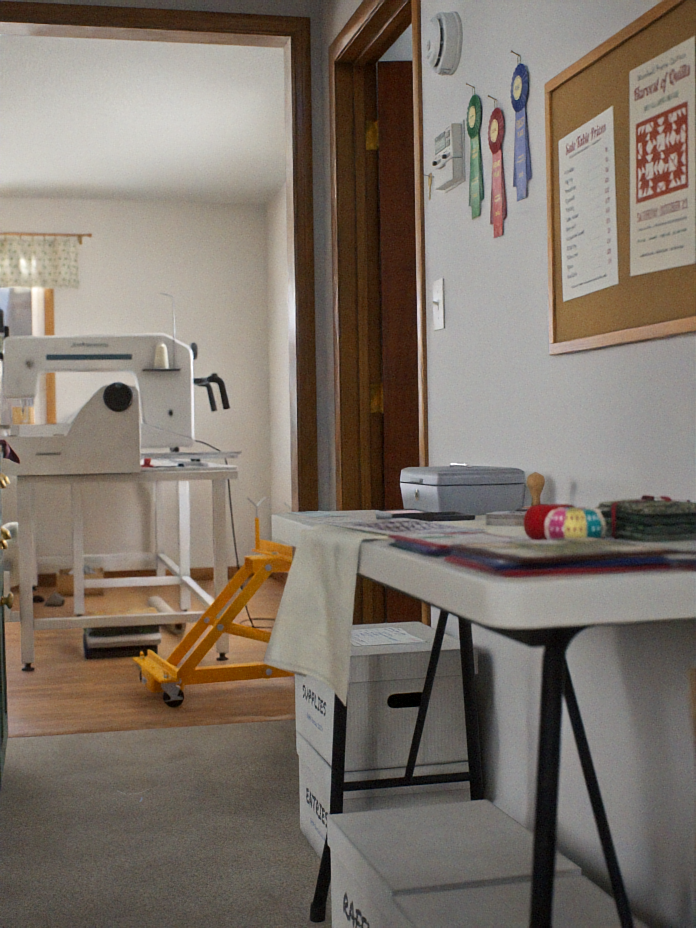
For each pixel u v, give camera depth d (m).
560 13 2.182
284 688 4.574
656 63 1.822
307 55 4.002
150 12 3.884
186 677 4.402
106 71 5.187
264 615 6.483
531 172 2.332
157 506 7.887
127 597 7.317
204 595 5.724
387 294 3.828
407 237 3.823
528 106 2.338
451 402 2.823
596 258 2.040
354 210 3.848
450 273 2.809
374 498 3.878
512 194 2.429
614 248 1.975
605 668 2.069
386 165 3.820
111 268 7.991
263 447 8.239
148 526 8.074
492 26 2.511
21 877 2.604
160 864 2.679
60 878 2.597
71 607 6.908
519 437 2.424
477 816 2.211
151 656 4.635
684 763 1.813
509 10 2.418
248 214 8.189
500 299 2.507
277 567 4.564
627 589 1.240
